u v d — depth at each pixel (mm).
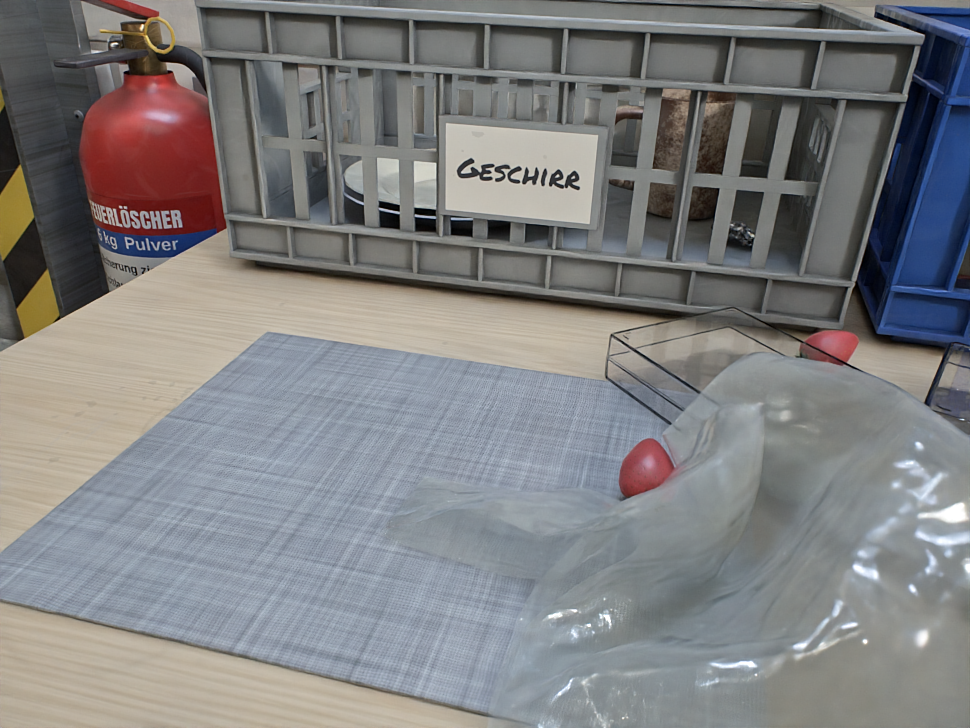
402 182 490
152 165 718
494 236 581
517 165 462
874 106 411
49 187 884
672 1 660
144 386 398
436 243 504
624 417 382
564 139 448
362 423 370
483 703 235
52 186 888
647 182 455
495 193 472
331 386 400
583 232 596
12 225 891
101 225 760
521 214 475
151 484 324
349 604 268
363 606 267
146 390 394
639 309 499
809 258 454
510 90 726
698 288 477
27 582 273
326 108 474
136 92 729
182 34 829
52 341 438
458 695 237
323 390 396
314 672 243
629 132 719
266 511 310
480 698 236
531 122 450
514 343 455
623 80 427
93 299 976
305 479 330
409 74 458
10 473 330
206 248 578
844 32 394
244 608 265
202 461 339
